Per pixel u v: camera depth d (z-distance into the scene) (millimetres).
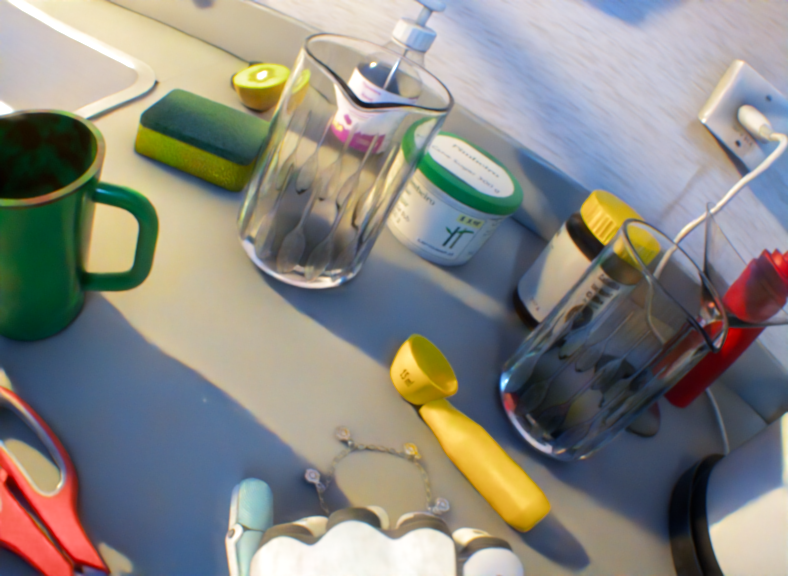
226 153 351
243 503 186
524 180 508
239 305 306
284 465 249
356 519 148
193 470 226
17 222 167
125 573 176
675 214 490
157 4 528
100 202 206
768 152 381
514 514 266
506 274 456
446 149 403
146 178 343
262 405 267
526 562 265
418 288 389
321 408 282
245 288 317
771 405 514
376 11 491
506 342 391
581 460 339
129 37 487
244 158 353
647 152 470
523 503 266
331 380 298
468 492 284
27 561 151
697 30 376
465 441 283
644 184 489
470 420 294
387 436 288
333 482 254
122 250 292
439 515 266
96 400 224
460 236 398
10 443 185
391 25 495
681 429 420
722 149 430
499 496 271
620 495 331
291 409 273
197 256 316
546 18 436
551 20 435
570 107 478
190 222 334
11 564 152
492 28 462
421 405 314
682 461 389
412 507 263
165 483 215
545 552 274
